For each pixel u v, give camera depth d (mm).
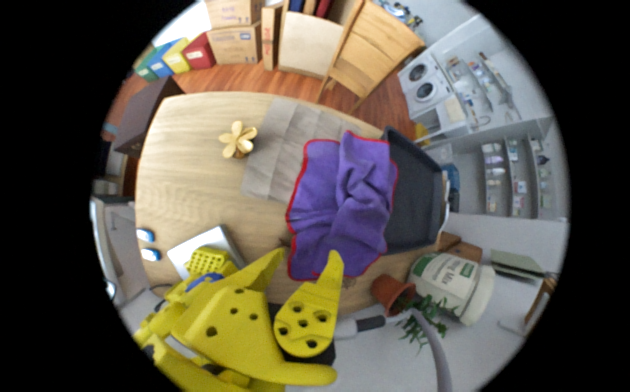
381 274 253
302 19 269
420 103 1245
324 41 483
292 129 171
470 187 1087
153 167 72
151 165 69
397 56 303
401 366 74
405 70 1315
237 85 661
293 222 168
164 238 87
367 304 245
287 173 172
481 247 543
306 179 157
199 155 117
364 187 176
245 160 149
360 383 57
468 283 131
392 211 248
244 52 487
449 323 131
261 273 63
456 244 633
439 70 753
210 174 128
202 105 104
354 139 206
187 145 105
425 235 316
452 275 176
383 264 252
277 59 710
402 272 287
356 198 179
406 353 99
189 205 114
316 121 183
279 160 167
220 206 137
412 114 1431
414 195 280
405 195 264
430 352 80
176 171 100
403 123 1441
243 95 134
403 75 1428
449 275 182
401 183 258
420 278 246
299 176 153
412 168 276
